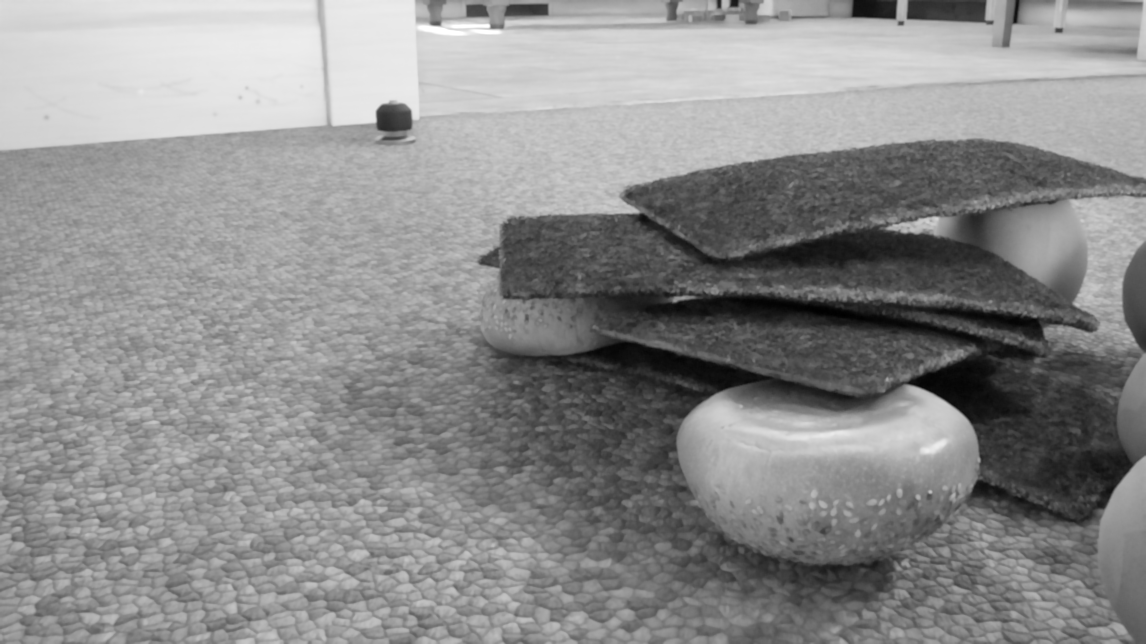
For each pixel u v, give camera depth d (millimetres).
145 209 671
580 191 720
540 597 237
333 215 647
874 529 224
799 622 227
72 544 260
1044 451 292
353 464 305
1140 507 190
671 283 305
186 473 299
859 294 309
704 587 241
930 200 342
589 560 253
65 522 270
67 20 951
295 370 381
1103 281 494
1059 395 333
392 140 944
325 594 239
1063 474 282
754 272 316
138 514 275
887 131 1030
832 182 366
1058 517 271
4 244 580
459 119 1134
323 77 1082
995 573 245
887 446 225
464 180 765
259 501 283
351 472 300
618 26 4295
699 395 356
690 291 305
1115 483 283
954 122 1105
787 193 358
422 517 274
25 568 248
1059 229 385
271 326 432
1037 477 278
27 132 956
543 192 717
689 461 248
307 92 1078
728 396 267
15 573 246
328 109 1090
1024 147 427
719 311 319
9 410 344
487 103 1307
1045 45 2874
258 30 1037
